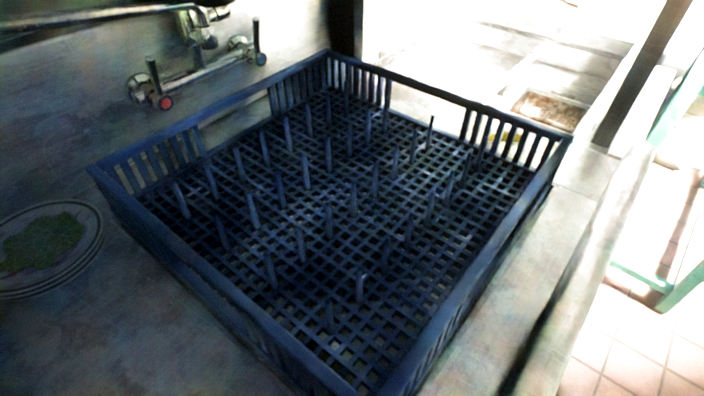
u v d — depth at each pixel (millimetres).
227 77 764
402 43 1037
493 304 486
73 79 559
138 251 550
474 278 396
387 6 928
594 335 1365
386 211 582
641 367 1285
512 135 625
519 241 559
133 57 610
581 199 619
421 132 722
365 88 784
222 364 435
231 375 426
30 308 486
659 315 1418
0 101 506
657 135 1121
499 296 494
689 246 1473
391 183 624
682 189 1897
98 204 618
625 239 1674
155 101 600
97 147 629
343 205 586
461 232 554
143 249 553
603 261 468
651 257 1605
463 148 697
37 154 566
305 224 562
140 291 503
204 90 737
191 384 419
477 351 444
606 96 848
